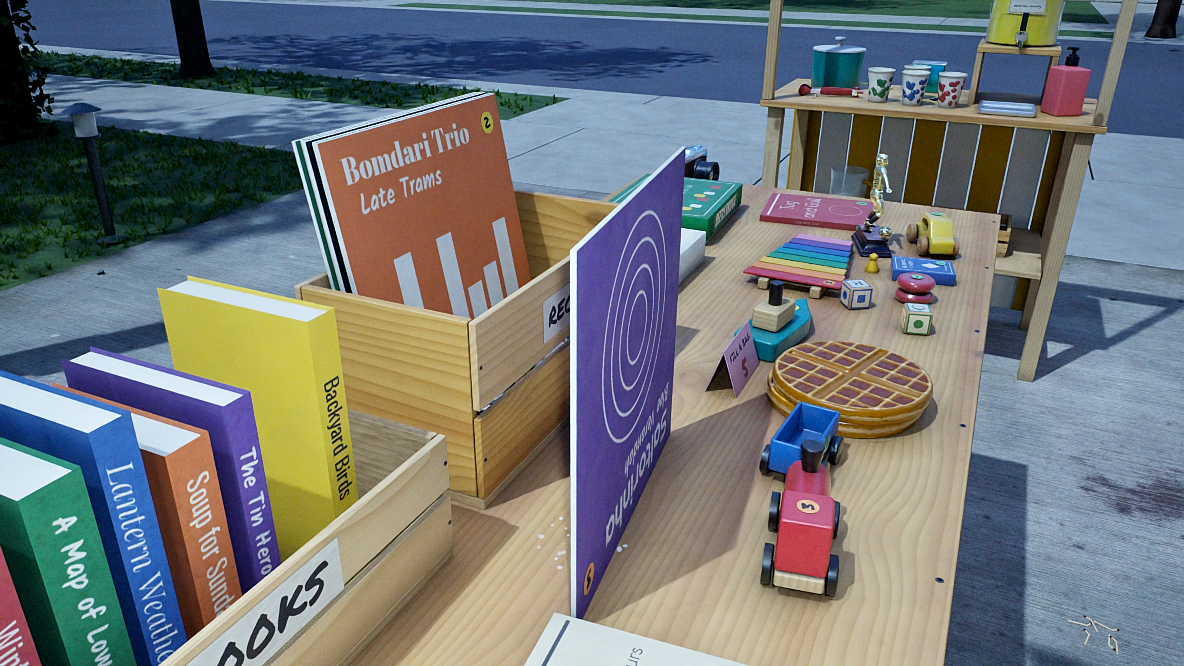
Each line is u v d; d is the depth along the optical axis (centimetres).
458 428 77.9
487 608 68.8
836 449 86.3
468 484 80.0
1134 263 361.5
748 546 76.0
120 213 403.8
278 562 60.5
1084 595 177.5
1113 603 175.4
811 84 286.8
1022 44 245.4
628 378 71.1
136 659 53.2
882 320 121.3
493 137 103.0
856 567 73.5
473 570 72.9
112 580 48.2
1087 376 266.8
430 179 92.3
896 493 83.4
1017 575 182.9
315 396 61.6
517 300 78.5
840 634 66.4
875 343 114.4
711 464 87.8
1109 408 248.6
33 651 44.9
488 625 67.1
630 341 70.0
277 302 63.0
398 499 64.9
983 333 117.5
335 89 752.1
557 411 91.4
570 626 64.3
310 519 67.4
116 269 347.6
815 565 67.9
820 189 315.2
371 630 65.1
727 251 147.8
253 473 56.7
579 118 644.6
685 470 86.8
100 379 58.0
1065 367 272.4
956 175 293.5
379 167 85.1
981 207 293.8
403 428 70.5
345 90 741.7
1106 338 292.4
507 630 66.6
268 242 379.3
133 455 48.6
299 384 61.9
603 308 61.0
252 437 56.0
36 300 317.7
